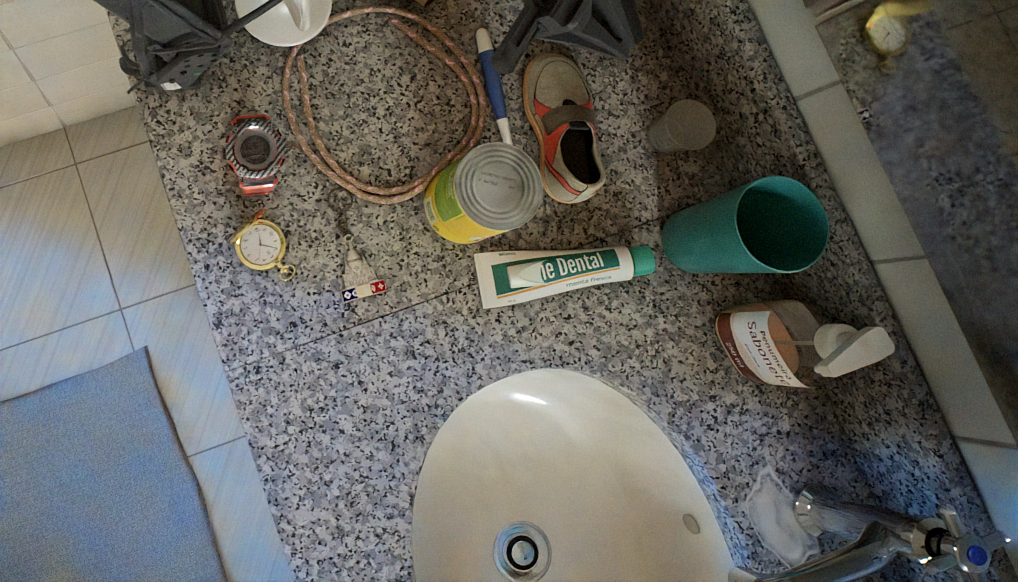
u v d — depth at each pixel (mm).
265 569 1522
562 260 766
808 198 686
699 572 834
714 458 762
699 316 787
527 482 912
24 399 1542
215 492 1542
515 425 919
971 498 670
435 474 904
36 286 1594
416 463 744
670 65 835
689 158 817
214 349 1592
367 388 754
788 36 716
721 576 802
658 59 835
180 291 1609
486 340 769
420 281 776
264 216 779
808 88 713
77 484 1524
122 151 1655
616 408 848
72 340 1578
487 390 912
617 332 779
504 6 836
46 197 1628
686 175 813
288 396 748
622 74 830
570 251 772
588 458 914
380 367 758
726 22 751
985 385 638
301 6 719
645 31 840
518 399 918
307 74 808
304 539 726
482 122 804
